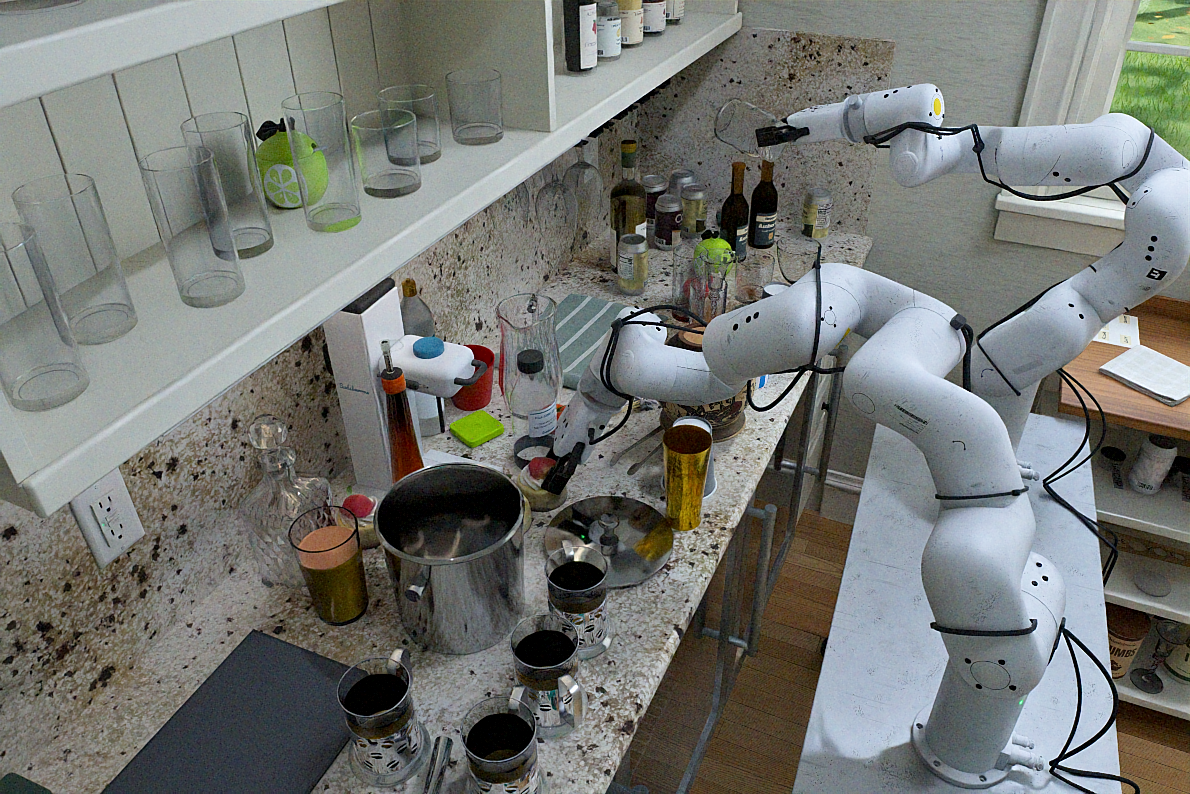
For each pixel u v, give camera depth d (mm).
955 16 1864
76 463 708
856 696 1192
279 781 998
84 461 714
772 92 2097
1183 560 1954
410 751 1001
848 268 999
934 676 1215
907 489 1538
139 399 773
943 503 933
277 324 885
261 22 775
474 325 1748
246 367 859
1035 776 1087
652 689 1111
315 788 996
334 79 1249
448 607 1089
